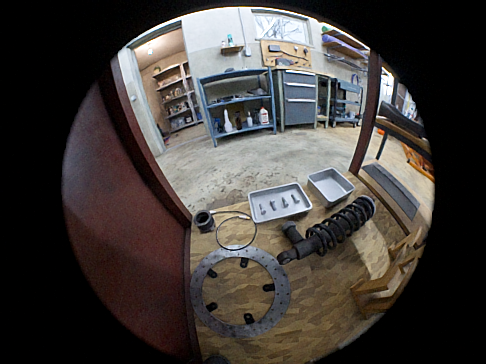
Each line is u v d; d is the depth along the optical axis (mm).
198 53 887
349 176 479
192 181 970
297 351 93
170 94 2411
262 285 249
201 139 1802
